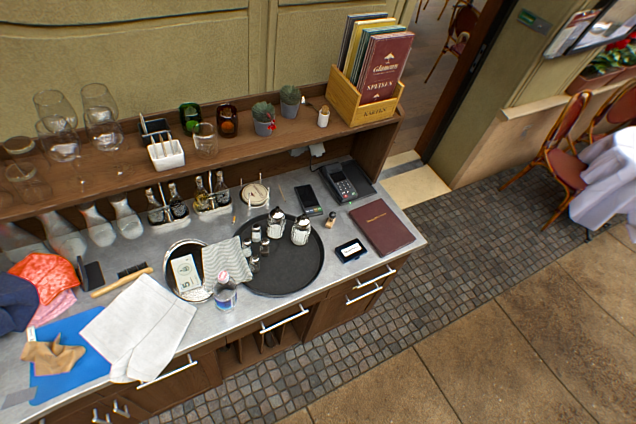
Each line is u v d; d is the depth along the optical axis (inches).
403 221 59.27
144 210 53.18
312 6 44.95
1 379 38.34
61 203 35.14
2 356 39.51
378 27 41.85
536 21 77.44
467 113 101.84
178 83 44.06
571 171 102.40
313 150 55.33
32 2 31.88
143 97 43.25
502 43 85.92
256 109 42.59
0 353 39.67
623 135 96.67
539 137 117.38
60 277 43.59
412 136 130.37
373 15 43.93
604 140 99.39
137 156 40.17
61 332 41.45
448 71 163.02
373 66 43.03
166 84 43.40
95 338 41.48
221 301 42.08
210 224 53.66
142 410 57.34
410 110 140.06
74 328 41.94
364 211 58.33
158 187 50.96
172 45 40.09
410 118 136.88
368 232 55.83
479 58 91.54
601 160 96.34
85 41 35.43
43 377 38.53
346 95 46.91
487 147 102.70
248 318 45.85
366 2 48.17
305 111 49.39
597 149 101.54
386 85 46.81
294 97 45.60
